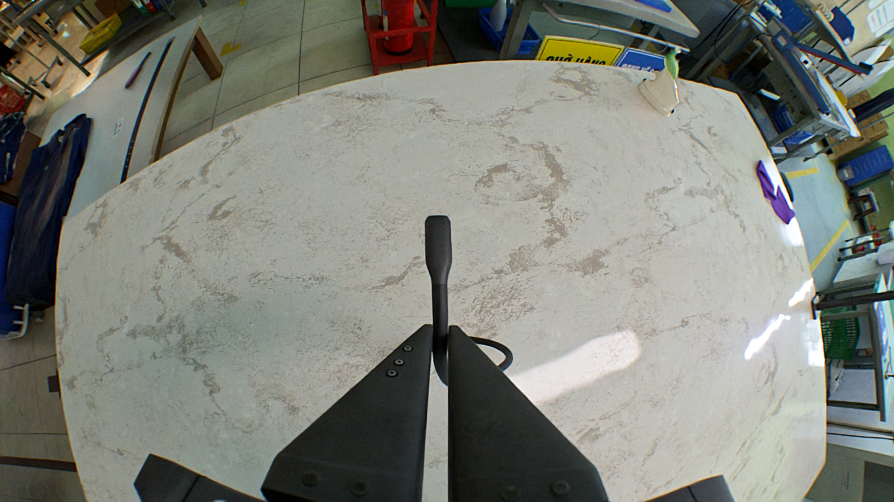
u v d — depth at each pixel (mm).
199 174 355
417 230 366
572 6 628
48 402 649
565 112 430
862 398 765
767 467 326
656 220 406
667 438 334
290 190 362
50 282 493
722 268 406
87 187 594
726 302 393
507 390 101
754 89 1474
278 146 374
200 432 279
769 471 324
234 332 317
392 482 60
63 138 565
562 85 445
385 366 113
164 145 1093
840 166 2125
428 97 411
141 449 248
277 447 292
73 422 222
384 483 60
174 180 349
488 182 388
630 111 453
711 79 1373
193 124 1132
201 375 298
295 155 373
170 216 336
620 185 410
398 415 86
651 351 361
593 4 454
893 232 948
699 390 354
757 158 507
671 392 350
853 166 1882
